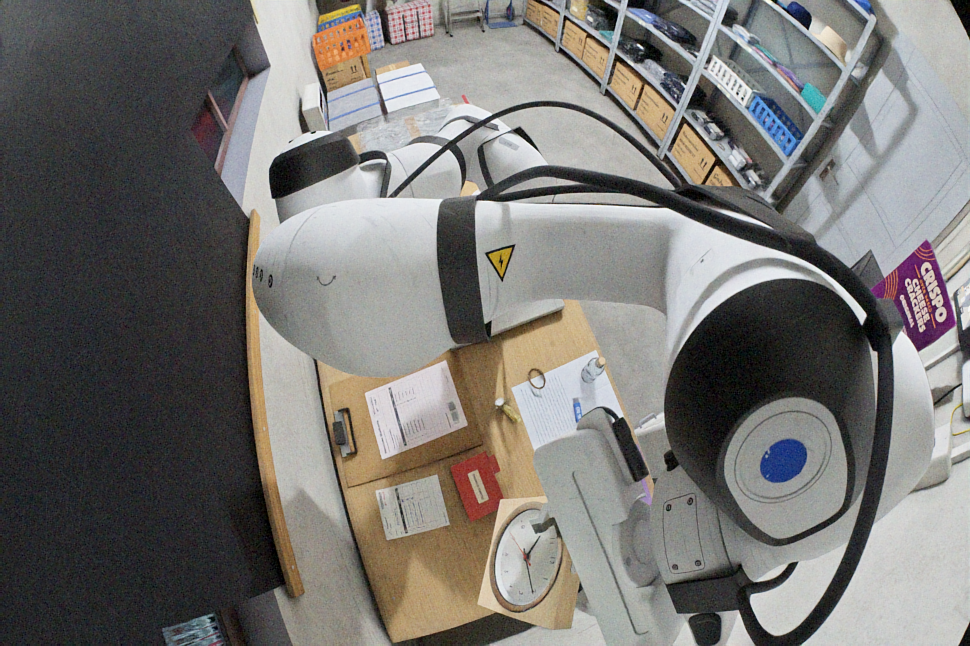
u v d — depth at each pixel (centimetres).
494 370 76.5
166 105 27.5
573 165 221.0
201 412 30.8
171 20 23.8
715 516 12.2
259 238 61.5
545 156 224.0
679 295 12.0
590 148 229.5
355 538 65.5
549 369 76.5
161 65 24.3
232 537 28.0
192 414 28.9
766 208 11.4
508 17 339.1
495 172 47.6
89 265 15.1
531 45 303.7
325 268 16.2
